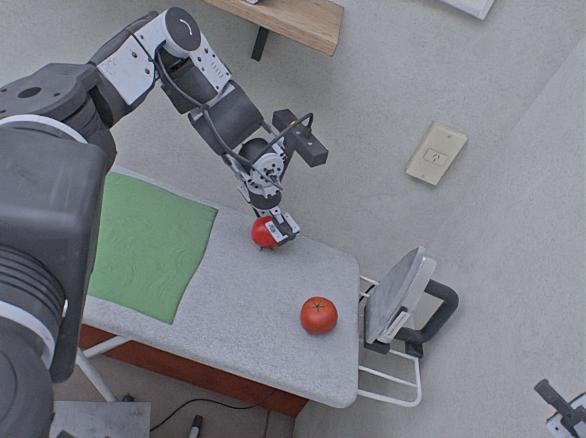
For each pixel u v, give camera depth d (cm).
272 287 81.9
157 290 72.1
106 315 65.6
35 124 38.2
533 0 75.3
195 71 58.9
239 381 152.0
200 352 67.1
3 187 28.9
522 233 73.8
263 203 76.2
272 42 84.8
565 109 74.8
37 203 29.0
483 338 73.5
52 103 40.5
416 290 74.6
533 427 56.7
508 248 76.0
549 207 69.6
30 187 29.8
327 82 88.0
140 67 52.3
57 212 29.1
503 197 83.3
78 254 30.3
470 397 71.0
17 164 30.9
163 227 83.0
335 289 87.6
